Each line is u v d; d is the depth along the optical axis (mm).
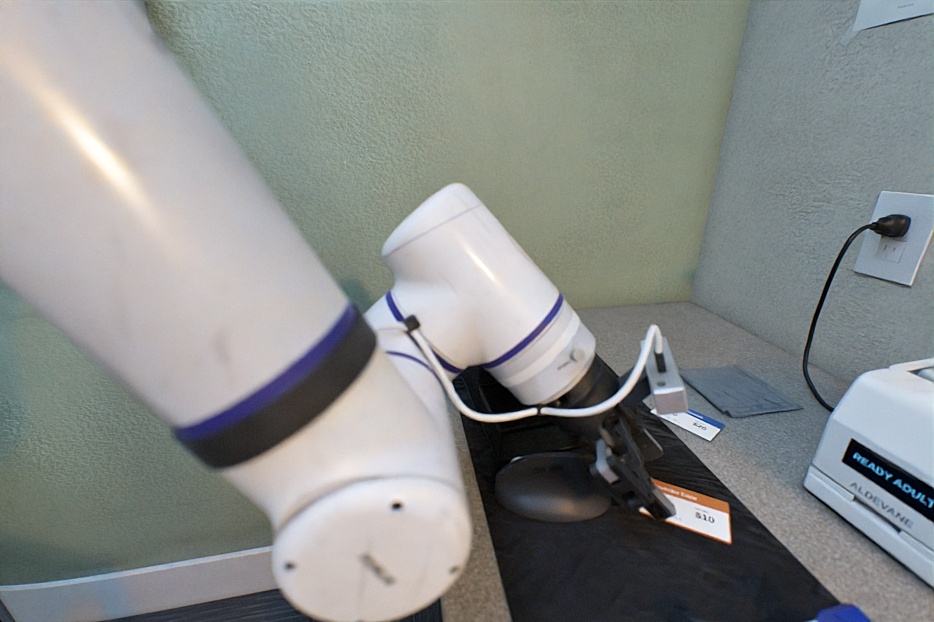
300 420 169
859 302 642
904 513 357
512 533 393
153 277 138
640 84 808
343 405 183
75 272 131
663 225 935
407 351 316
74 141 123
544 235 880
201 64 645
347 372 184
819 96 681
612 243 923
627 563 365
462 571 357
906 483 353
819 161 688
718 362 723
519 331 327
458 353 337
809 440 527
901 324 589
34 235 125
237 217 156
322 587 193
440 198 314
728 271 900
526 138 798
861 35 614
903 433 359
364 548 190
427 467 206
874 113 605
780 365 715
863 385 394
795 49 716
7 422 776
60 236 127
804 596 339
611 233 913
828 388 646
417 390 271
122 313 139
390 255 326
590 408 330
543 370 338
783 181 755
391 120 735
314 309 178
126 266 134
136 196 133
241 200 160
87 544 908
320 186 748
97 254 131
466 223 318
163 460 875
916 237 561
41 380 763
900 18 562
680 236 955
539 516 405
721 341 804
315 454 177
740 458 494
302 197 748
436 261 315
